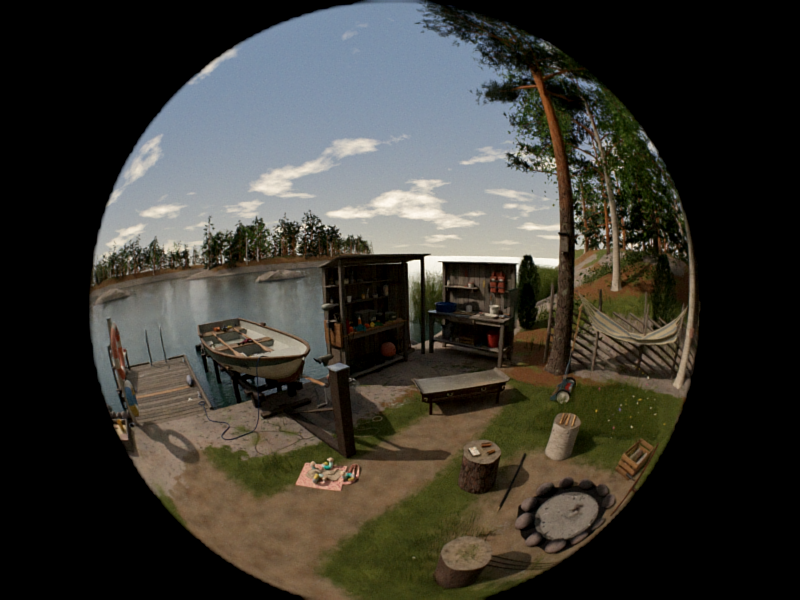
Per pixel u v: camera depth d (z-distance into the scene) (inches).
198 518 51.58
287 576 40.28
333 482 89.79
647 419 89.78
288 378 128.63
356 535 64.75
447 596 35.32
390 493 85.35
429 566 50.95
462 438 117.39
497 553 51.53
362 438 120.46
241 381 153.78
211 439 105.14
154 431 94.26
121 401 115.25
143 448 74.47
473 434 119.63
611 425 100.52
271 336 203.04
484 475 79.97
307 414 140.11
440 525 68.49
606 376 156.19
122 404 115.55
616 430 95.35
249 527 59.08
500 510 71.02
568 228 159.66
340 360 179.33
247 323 230.54
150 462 67.66
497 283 210.10
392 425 131.48
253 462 95.70
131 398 86.94
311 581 40.91
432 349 235.39
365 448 112.99
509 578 37.06
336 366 102.31
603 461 78.58
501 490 80.99
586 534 39.25
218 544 42.30
